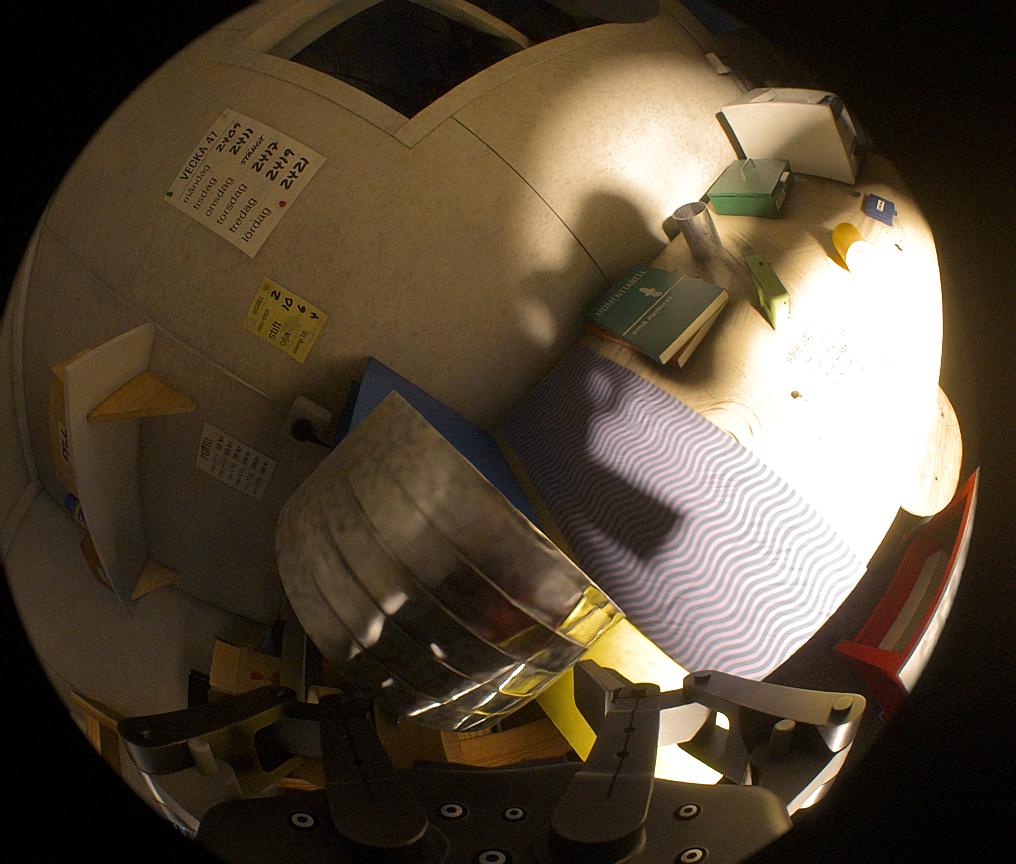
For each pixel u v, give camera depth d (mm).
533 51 203
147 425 400
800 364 220
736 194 308
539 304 539
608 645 133
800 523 173
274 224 324
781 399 235
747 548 211
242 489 573
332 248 385
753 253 312
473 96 270
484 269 477
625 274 502
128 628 375
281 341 441
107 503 286
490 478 441
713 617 204
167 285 289
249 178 254
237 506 596
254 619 904
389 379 455
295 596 75
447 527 74
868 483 116
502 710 80
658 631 239
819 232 189
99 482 246
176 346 358
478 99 277
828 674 217
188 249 275
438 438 85
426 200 382
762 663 137
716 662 174
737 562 213
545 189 408
